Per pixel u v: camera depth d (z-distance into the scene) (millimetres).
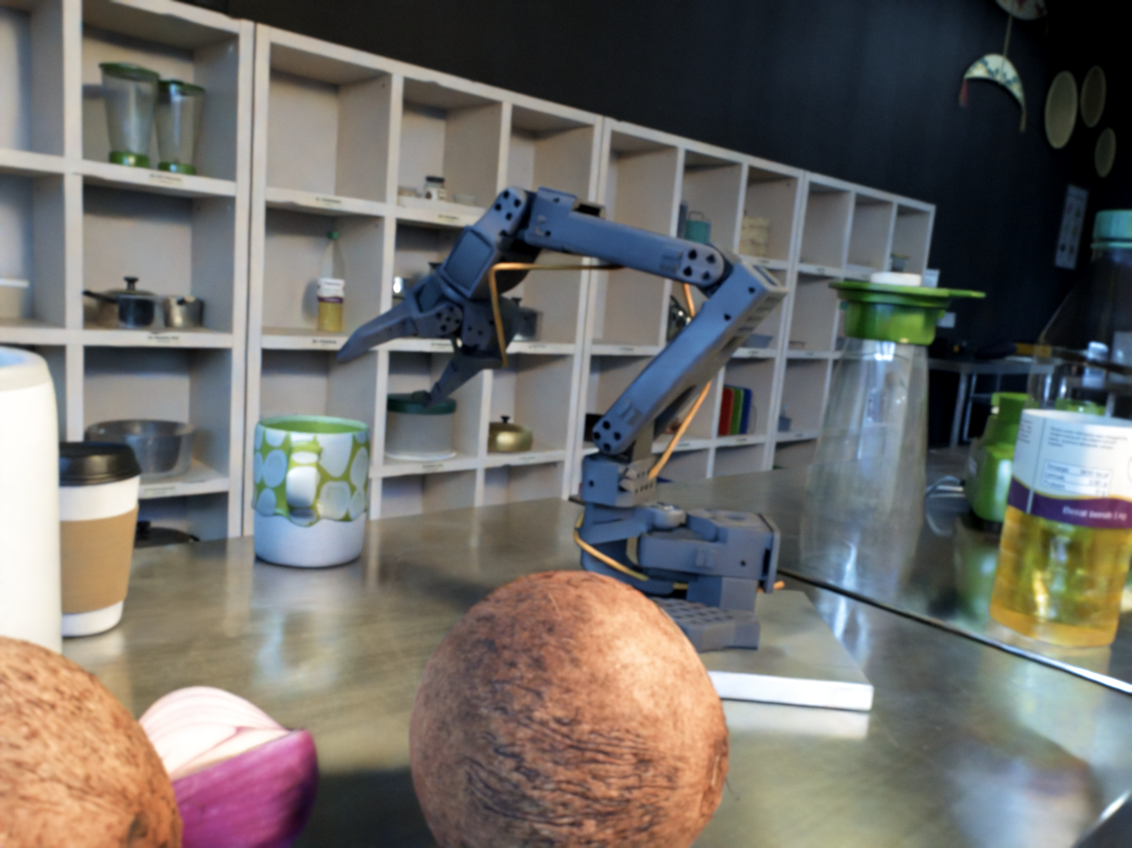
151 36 2371
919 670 575
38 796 209
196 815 292
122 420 2497
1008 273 6324
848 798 417
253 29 2280
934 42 5100
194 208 2546
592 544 579
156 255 2524
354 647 536
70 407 2159
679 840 296
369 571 672
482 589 655
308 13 2695
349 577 655
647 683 292
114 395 2518
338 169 2818
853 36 4569
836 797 417
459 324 604
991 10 5472
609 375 3733
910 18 4890
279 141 2697
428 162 3049
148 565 644
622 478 554
